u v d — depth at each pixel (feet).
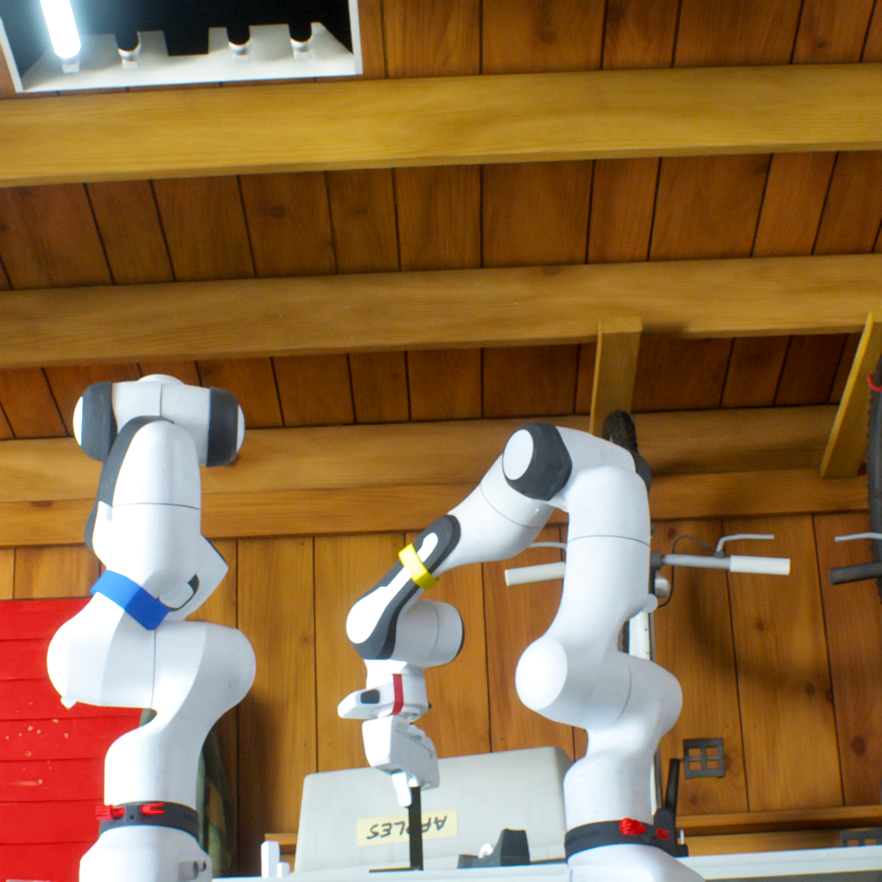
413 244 15.994
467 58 13.929
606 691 9.248
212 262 16.117
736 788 17.165
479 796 11.740
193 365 17.561
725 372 18.010
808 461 18.370
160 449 8.975
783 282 16.211
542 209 15.618
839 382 18.237
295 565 18.069
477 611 17.858
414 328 16.116
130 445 9.020
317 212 15.546
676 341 17.487
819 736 17.329
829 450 17.770
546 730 17.410
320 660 17.710
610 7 13.485
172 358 16.143
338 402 18.246
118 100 14.072
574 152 13.848
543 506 10.204
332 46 12.429
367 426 18.608
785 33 13.777
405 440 18.543
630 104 13.961
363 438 18.561
